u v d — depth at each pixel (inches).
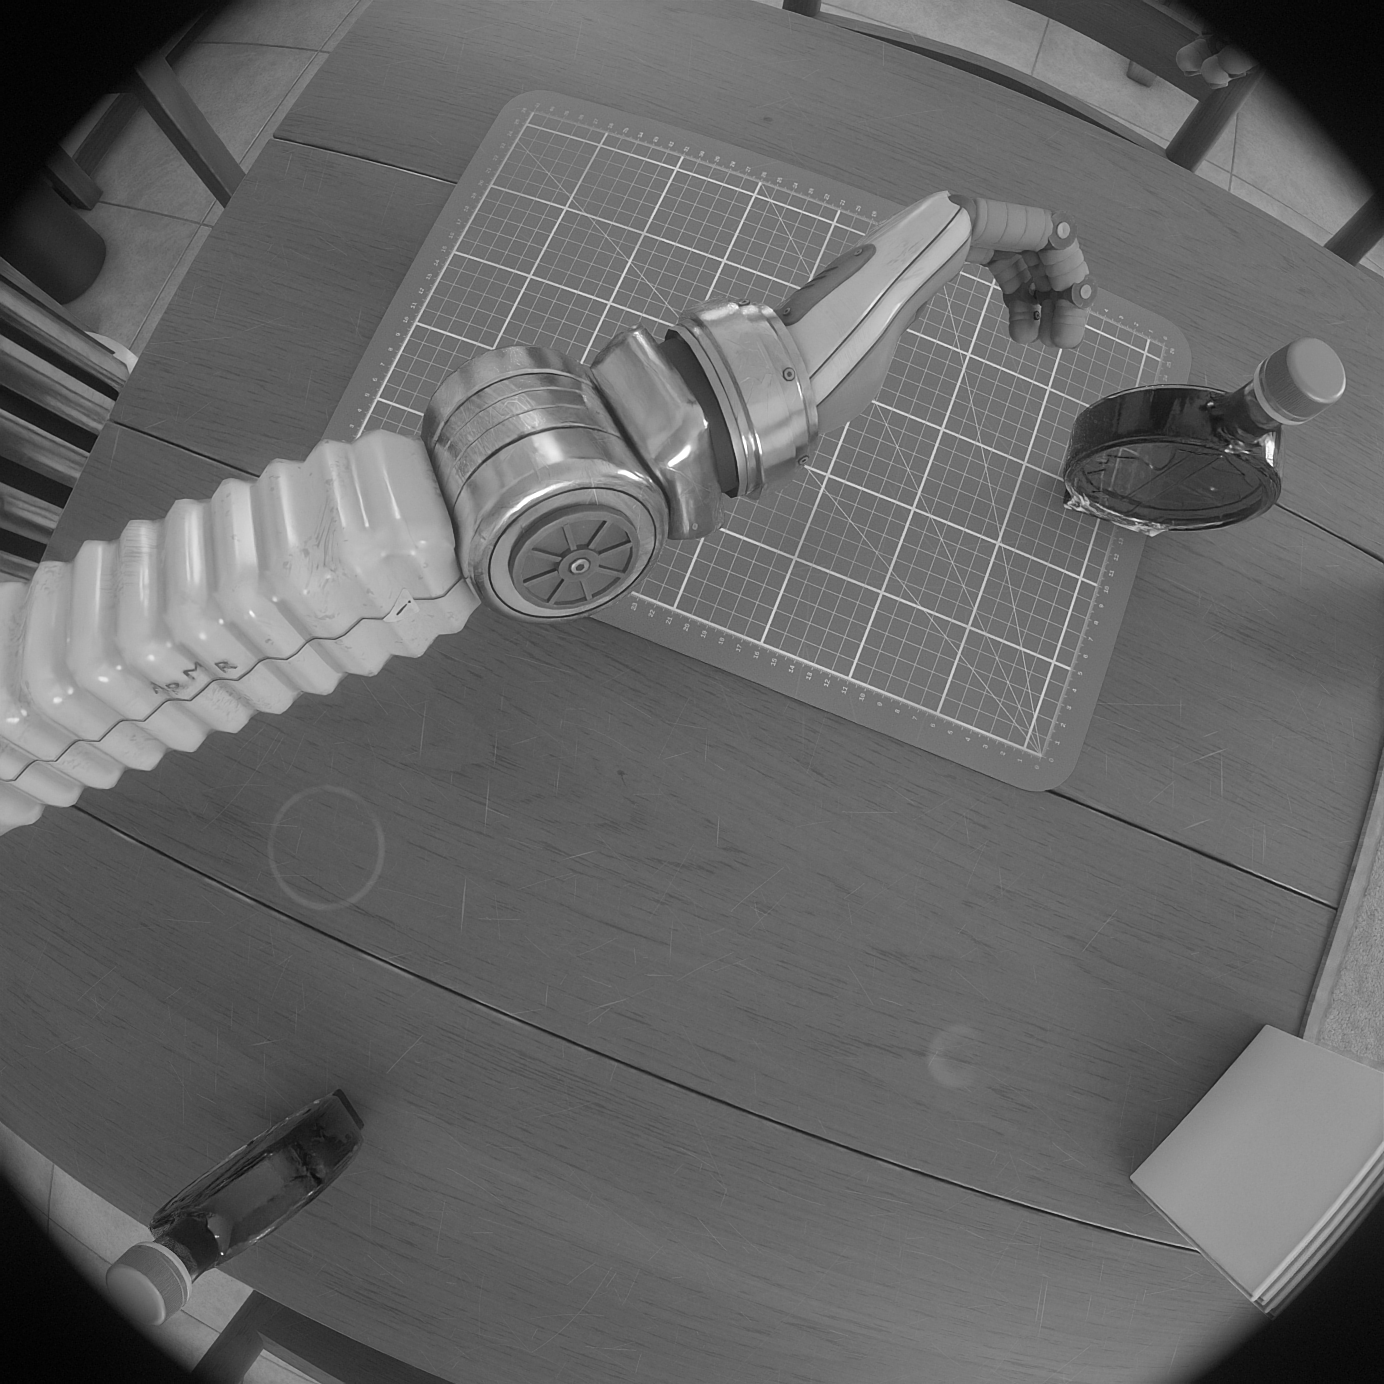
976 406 15.72
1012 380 15.79
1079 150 16.57
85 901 14.51
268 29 49.73
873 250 8.74
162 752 8.85
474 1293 13.85
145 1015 14.30
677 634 15.14
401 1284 13.84
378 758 14.91
